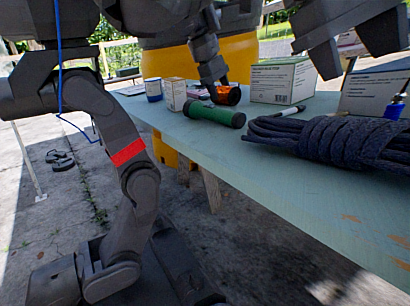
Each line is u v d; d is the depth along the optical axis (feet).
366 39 1.422
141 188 2.487
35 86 1.979
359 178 1.219
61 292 2.661
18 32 1.802
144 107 3.230
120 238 2.786
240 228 4.409
